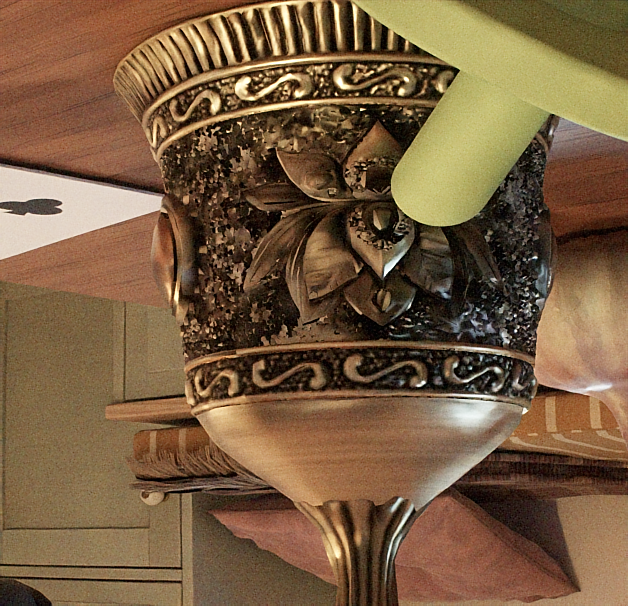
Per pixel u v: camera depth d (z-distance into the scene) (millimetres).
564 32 112
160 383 1617
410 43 164
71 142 225
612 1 119
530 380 177
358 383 164
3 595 162
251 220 170
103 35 175
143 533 1808
